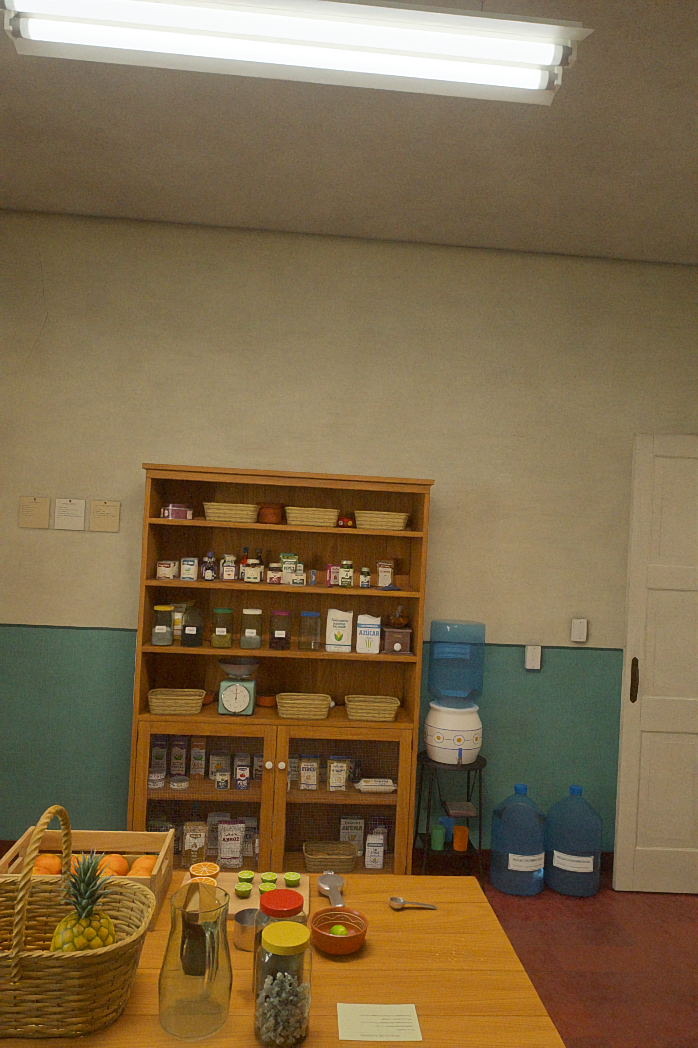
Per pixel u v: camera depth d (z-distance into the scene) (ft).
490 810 12.745
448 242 12.618
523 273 12.850
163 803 12.248
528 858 11.757
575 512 12.893
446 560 12.715
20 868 5.948
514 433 12.820
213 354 12.436
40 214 12.235
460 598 12.729
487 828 12.739
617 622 12.938
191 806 12.282
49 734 12.192
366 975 5.095
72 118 9.372
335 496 12.498
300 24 5.208
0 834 12.123
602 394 12.944
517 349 12.833
